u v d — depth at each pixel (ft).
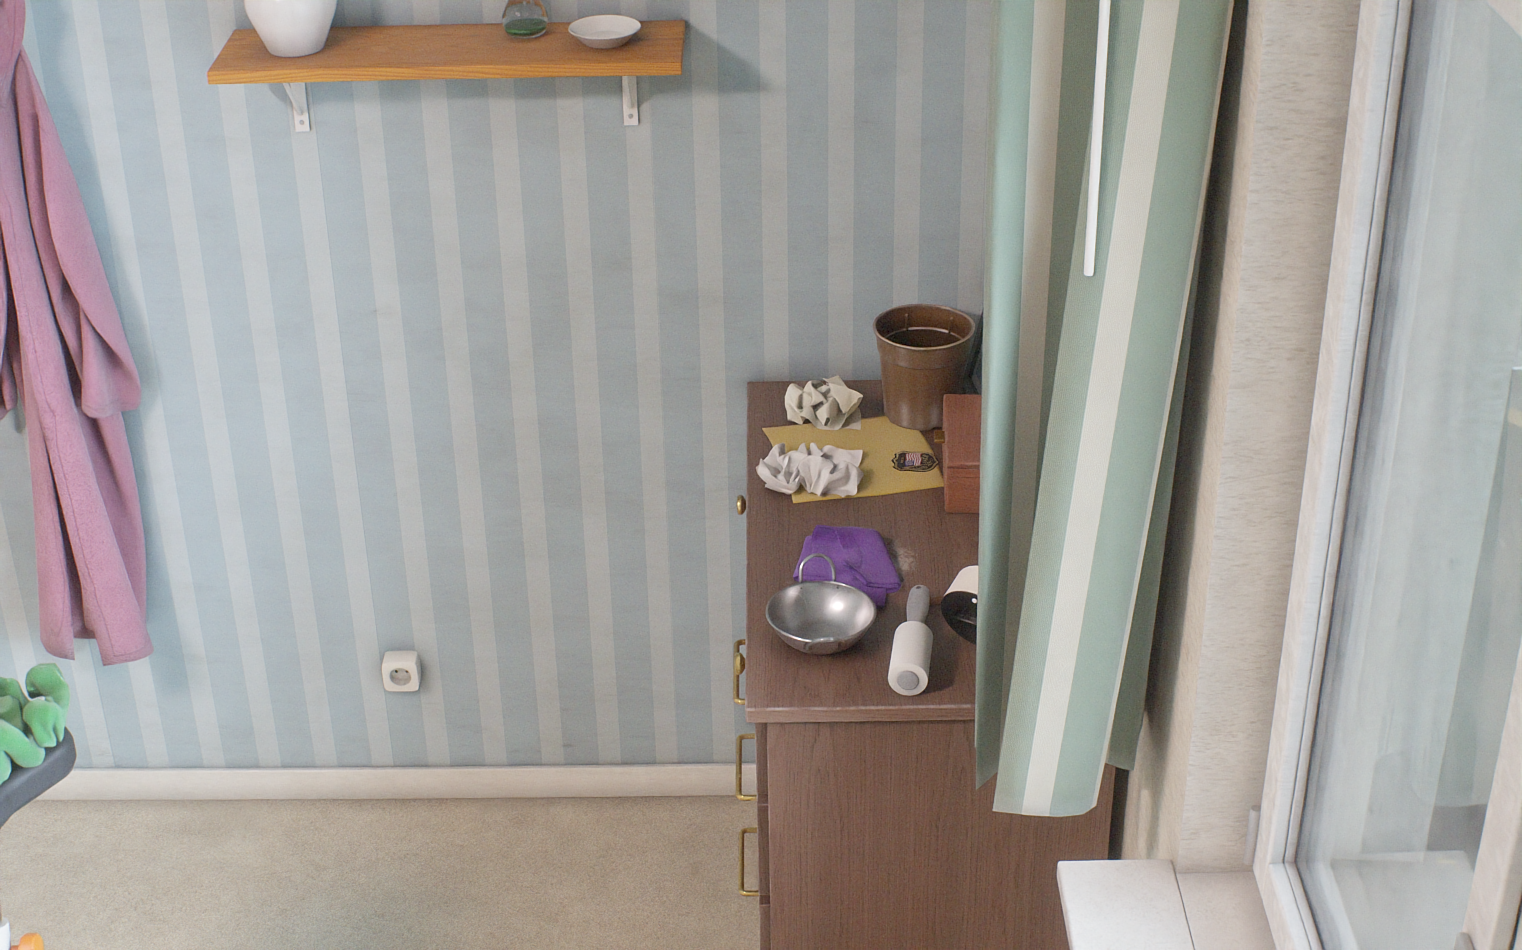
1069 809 8.584
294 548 12.505
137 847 12.969
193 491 12.306
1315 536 7.333
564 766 13.289
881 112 11.243
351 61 10.484
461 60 10.472
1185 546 8.257
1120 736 8.785
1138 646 8.536
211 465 12.223
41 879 12.705
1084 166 7.258
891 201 11.492
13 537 12.442
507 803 13.342
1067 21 7.191
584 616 12.767
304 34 10.453
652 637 12.848
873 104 11.221
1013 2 7.123
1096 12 7.176
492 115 11.216
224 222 11.486
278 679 12.963
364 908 12.500
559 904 12.531
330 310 11.755
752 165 11.378
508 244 11.579
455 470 12.263
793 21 10.993
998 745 8.760
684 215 11.513
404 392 12.012
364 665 12.920
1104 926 8.237
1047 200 7.531
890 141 11.324
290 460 12.215
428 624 12.779
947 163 11.389
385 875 12.754
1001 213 7.488
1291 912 7.795
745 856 12.896
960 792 9.607
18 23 10.505
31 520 12.386
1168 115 7.130
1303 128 6.963
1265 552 7.764
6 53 10.600
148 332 11.801
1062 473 7.832
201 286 11.670
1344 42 6.819
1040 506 7.917
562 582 12.647
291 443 12.161
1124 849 9.780
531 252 11.605
